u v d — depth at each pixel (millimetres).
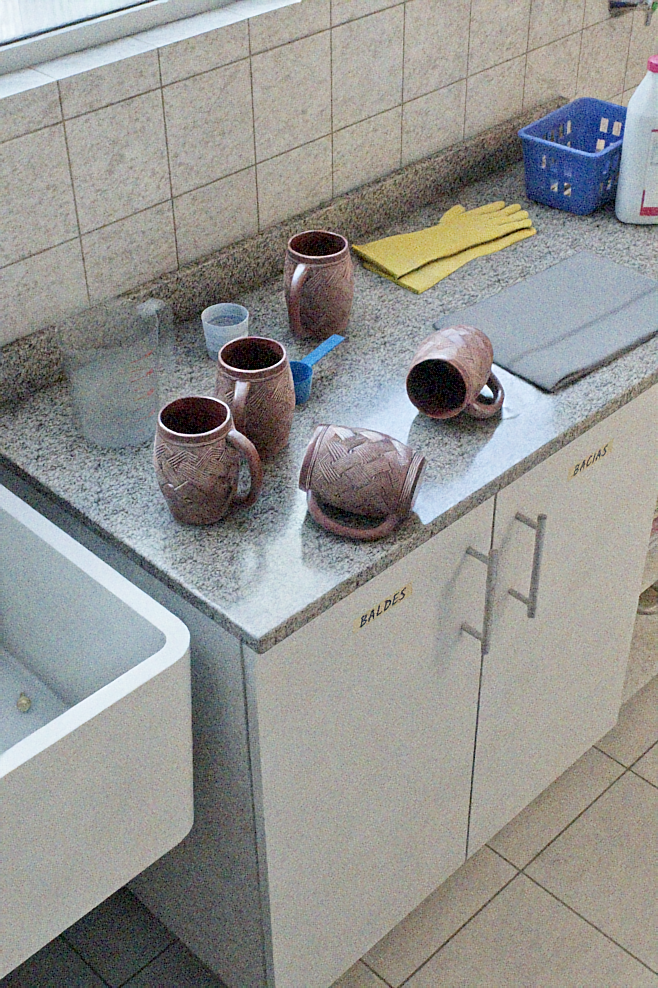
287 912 1680
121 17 1633
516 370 1698
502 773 1988
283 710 1460
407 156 2049
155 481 1532
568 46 2226
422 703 1696
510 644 1809
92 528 1491
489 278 1904
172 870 1830
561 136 2288
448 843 1956
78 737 1255
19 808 1241
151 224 1734
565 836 2195
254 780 1507
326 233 1755
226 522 1470
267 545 1437
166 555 1426
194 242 1804
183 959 2025
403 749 1714
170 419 1448
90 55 1598
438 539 1541
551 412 1631
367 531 1428
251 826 1566
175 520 1474
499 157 2185
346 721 1573
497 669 1814
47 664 1612
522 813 2233
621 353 1734
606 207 2080
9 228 1577
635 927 2057
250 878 1640
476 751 1884
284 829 1580
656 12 2372
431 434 1598
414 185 2057
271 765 1493
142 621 1372
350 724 1584
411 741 1721
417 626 1597
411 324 1805
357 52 1870
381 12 1870
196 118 1711
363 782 1674
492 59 2095
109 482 1532
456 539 1572
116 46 1621
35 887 1322
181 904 1866
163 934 2060
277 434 1541
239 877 1664
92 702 1270
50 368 1689
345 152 1943
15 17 1545
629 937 2043
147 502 1501
